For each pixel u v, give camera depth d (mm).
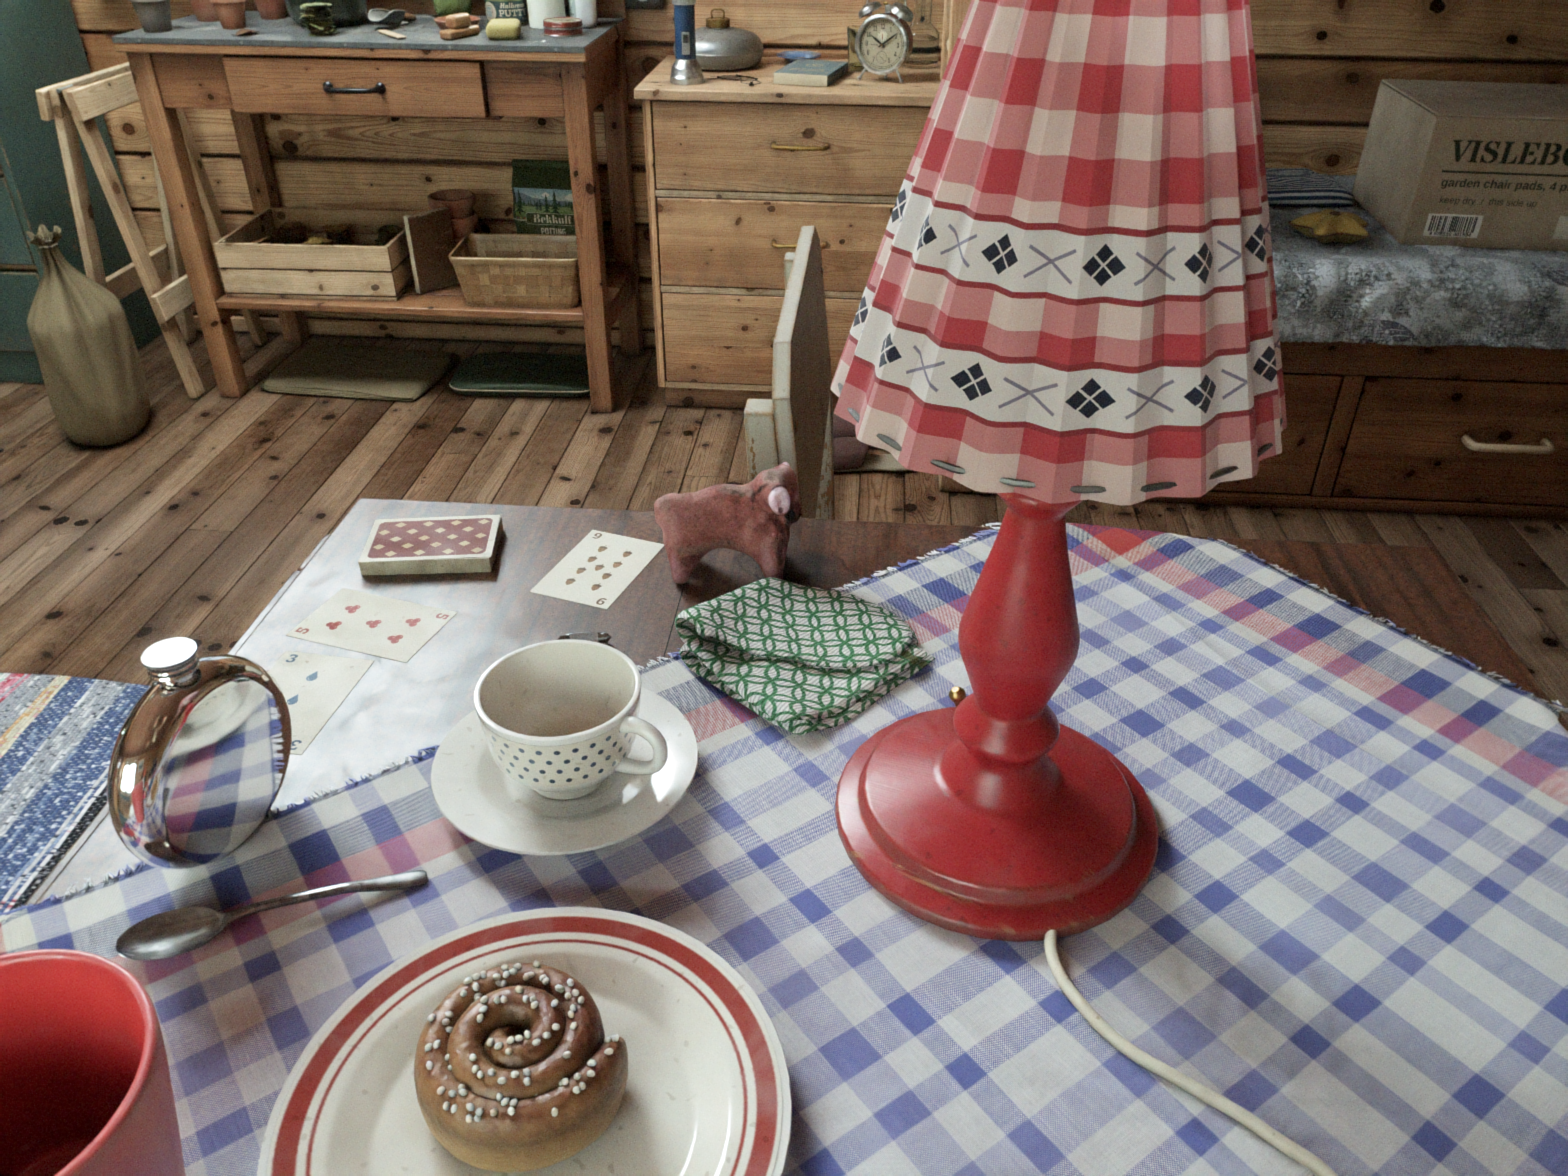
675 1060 481
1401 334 2166
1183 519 2377
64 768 1719
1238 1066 488
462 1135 427
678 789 602
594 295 2626
